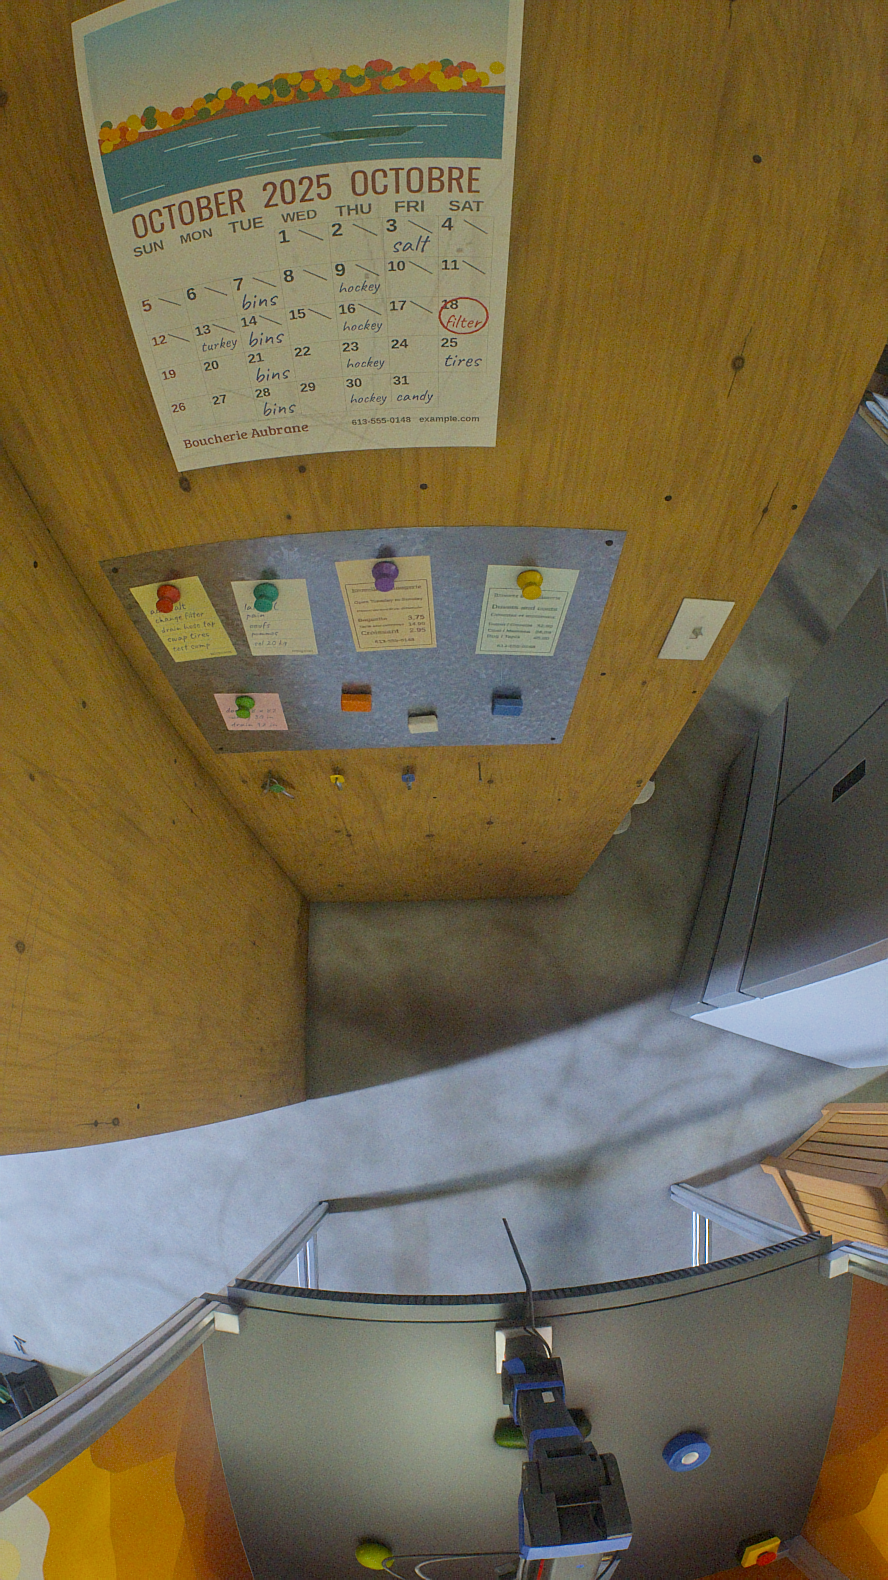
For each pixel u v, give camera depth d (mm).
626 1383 548
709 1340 575
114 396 362
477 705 826
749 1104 1473
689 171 220
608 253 292
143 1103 626
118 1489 211
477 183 234
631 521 535
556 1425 355
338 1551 337
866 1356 467
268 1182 1361
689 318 334
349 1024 1585
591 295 326
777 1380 516
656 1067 1537
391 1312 618
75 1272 1133
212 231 243
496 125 193
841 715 1136
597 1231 1316
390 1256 1278
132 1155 1354
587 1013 1612
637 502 513
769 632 2303
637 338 357
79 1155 1329
